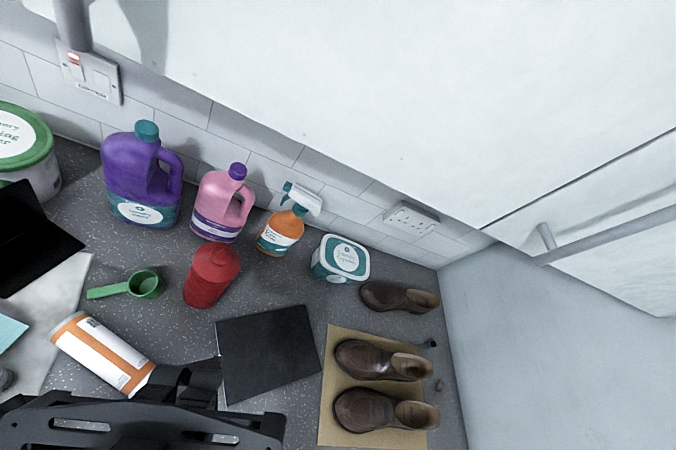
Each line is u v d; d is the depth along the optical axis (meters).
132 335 0.527
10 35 0.451
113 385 0.455
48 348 0.461
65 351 0.443
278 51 0.166
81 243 0.547
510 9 0.145
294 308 0.714
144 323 0.545
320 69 0.174
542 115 0.195
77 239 0.547
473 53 0.163
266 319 0.663
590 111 0.191
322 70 0.174
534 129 0.204
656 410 0.540
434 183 0.256
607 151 0.219
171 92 0.524
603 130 0.203
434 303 0.944
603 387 0.613
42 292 0.488
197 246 0.665
